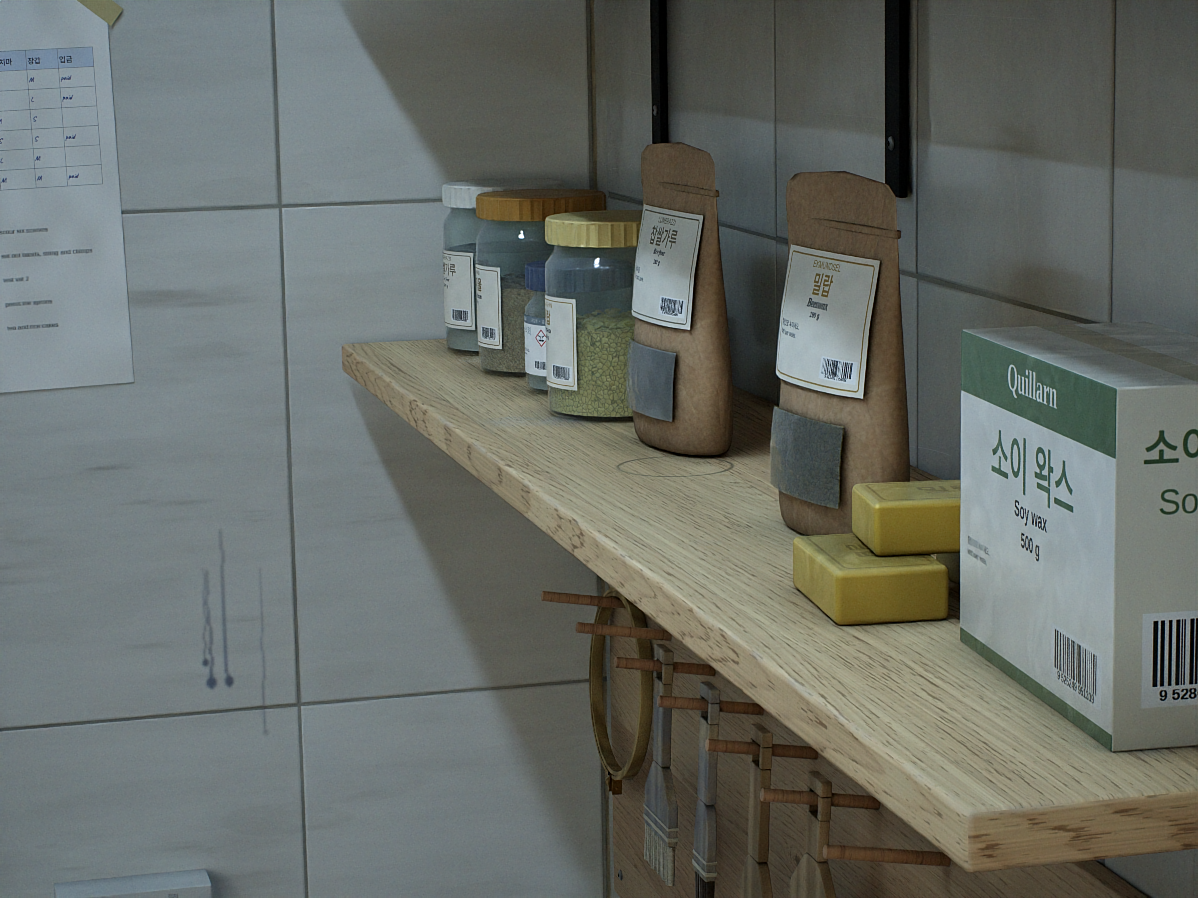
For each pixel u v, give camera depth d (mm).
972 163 1422
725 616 1164
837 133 1623
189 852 2160
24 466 2078
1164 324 1216
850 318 1278
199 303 2093
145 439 2099
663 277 1563
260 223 2095
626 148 2093
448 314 2024
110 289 2072
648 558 1285
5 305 2054
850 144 1602
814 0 1649
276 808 2173
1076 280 1305
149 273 2080
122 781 2137
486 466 1591
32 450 2078
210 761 2153
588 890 2252
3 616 2092
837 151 1625
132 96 2055
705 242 1529
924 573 1143
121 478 2099
